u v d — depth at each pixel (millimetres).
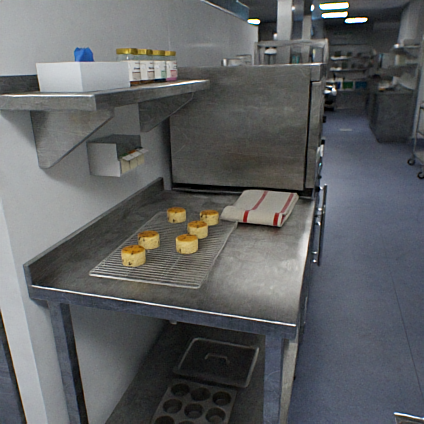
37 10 1031
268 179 1741
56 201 1164
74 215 1253
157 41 1728
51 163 1066
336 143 7677
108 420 1480
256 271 1105
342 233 3614
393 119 7493
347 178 5332
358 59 13289
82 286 1050
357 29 13010
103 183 1401
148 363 1761
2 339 1140
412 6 8081
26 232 1056
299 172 1693
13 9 956
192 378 1670
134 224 1458
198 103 1716
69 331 1148
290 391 1592
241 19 3162
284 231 1366
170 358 1788
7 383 1195
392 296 2625
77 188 1257
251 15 10213
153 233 1213
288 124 1640
